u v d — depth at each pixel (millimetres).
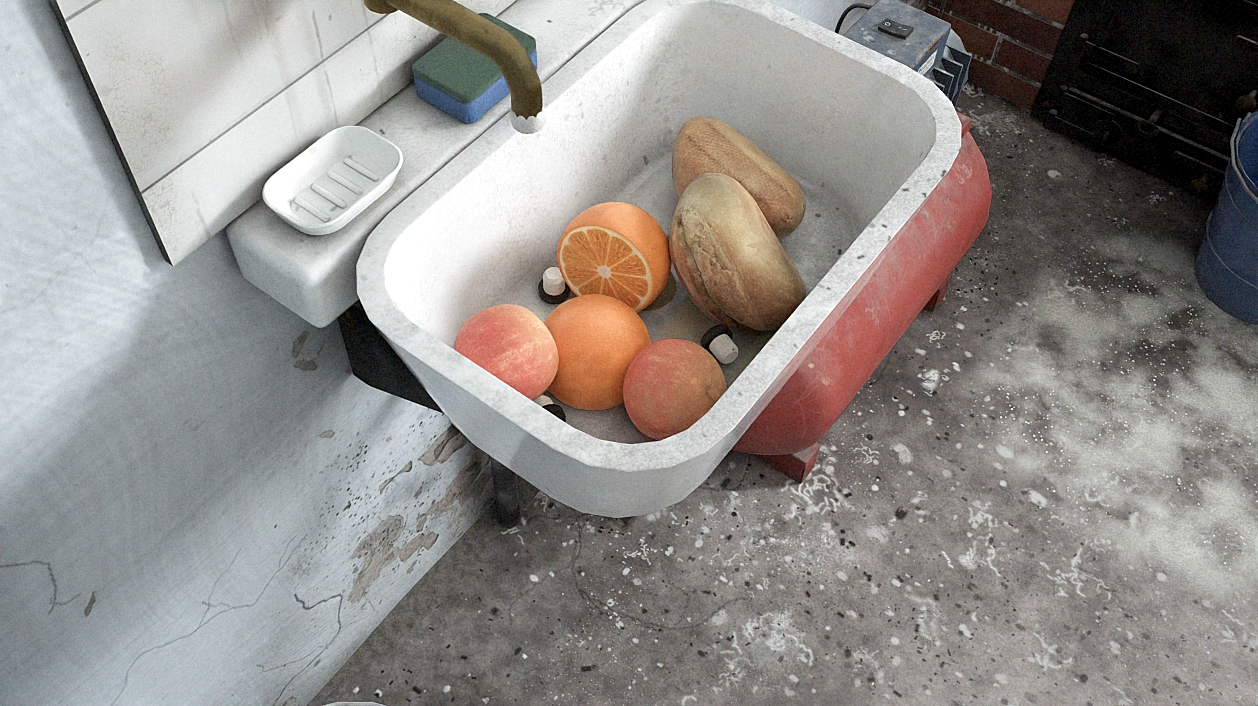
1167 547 1707
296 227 928
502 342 926
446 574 1661
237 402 1096
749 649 1608
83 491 985
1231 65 1912
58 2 724
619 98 1109
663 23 1117
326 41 932
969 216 1736
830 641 1617
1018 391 1861
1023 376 1878
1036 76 2170
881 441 1804
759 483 1758
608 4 1112
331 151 978
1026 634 1627
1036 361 1896
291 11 885
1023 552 1700
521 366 928
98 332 906
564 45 1078
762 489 1752
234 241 949
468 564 1674
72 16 737
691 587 1660
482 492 1667
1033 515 1734
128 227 877
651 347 965
